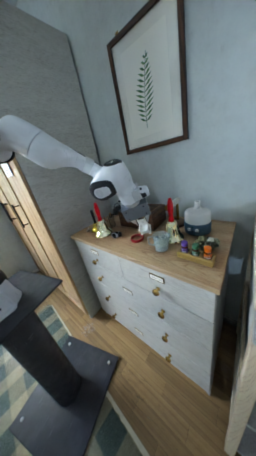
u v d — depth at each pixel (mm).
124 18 684
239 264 835
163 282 570
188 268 505
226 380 804
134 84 769
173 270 509
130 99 815
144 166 953
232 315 1016
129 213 627
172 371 878
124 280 777
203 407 735
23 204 1029
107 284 953
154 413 747
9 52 696
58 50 858
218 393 768
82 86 992
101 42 794
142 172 982
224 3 493
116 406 791
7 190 1163
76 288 1131
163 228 815
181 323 615
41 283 653
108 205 1300
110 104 917
